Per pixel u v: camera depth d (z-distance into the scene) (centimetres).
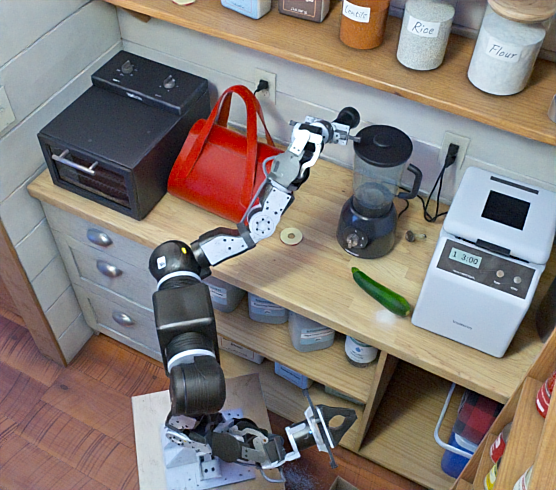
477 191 159.5
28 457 237.1
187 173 184.8
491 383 159.4
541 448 99.8
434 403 242.9
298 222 191.6
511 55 133.7
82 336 263.9
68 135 181.5
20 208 200.3
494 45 133.9
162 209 193.5
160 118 187.2
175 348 129.8
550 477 96.9
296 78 191.6
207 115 202.3
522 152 173.0
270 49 153.2
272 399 242.3
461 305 155.3
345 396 240.1
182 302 133.1
